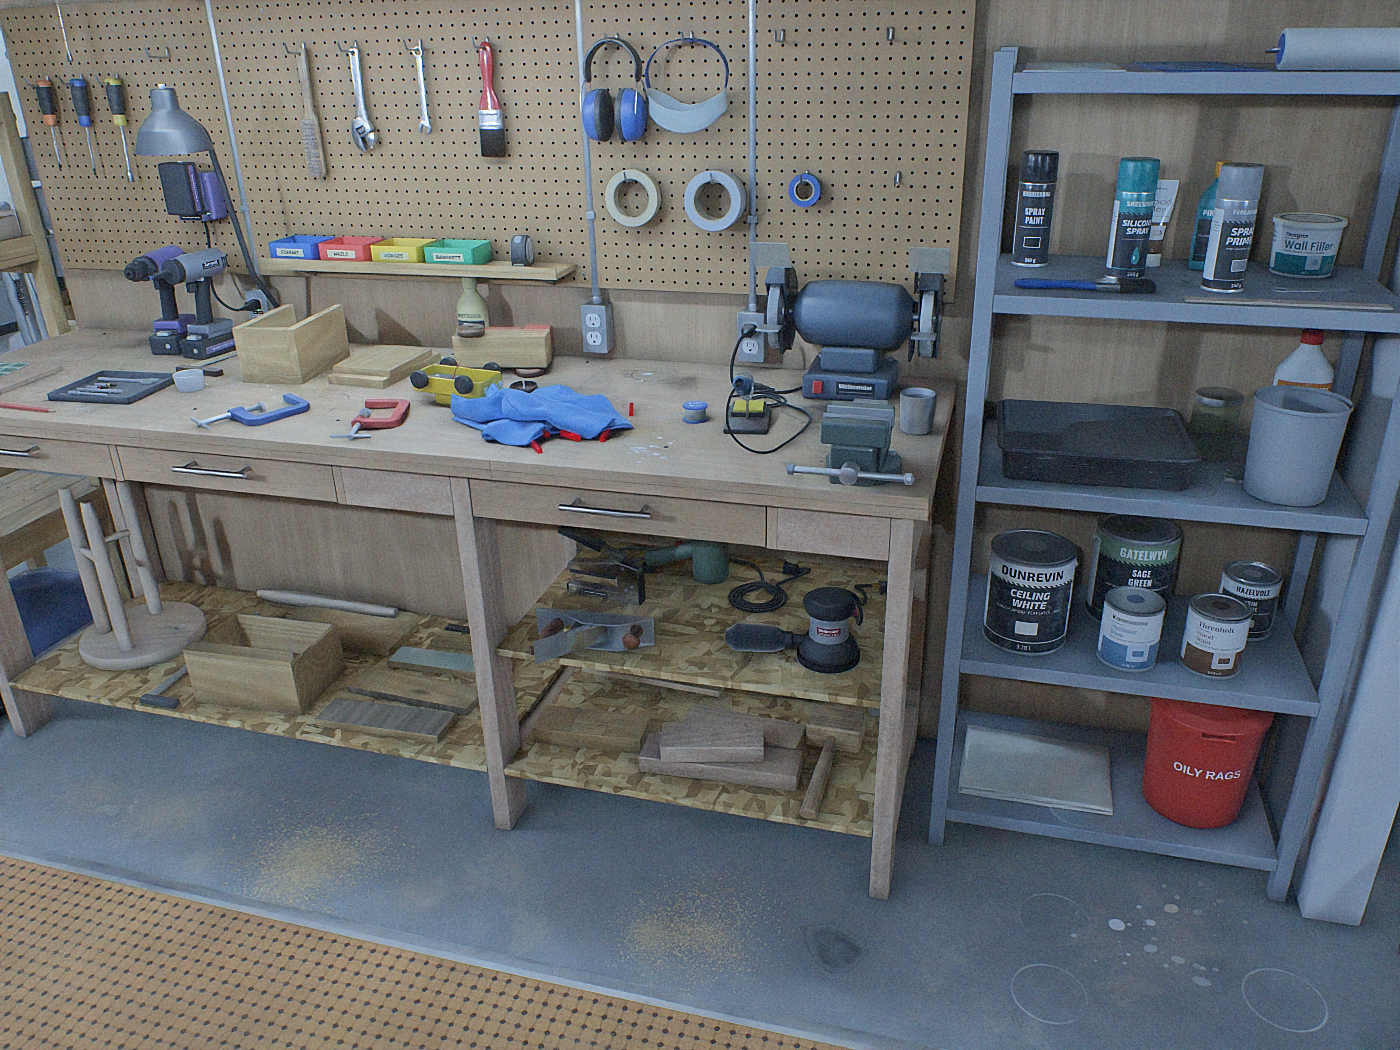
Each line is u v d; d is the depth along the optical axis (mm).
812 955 1994
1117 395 2143
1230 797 2097
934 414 2016
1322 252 1811
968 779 2279
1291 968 1935
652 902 2125
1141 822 2155
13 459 2282
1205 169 1936
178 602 2883
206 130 2237
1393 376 1852
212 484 2154
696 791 2175
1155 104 1915
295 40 2283
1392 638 1780
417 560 2804
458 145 2280
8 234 2629
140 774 2526
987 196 1705
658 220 2227
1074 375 2151
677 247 2240
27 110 2538
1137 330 2082
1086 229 2033
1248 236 1713
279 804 2419
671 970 1970
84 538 2638
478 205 2323
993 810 2200
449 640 2699
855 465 1605
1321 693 1899
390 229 2404
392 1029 1856
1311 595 2199
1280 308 1653
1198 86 1562
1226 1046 1791
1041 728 2451
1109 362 2121
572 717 2353
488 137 2225
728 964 1980
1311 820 2053
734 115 2099
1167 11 1852
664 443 1907
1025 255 1954
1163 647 2079
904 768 2253
